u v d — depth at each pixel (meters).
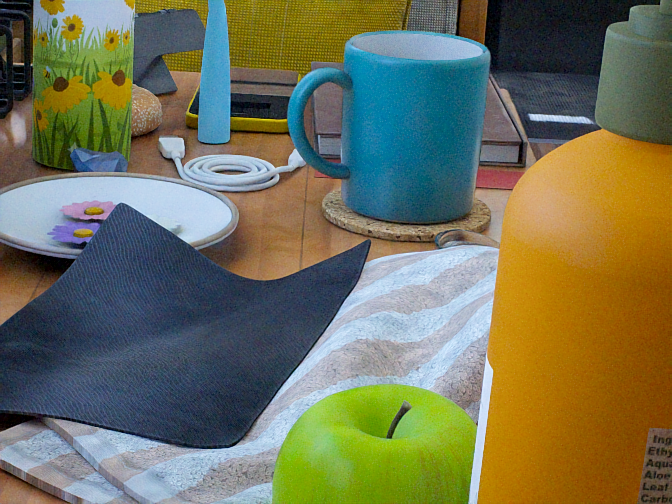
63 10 0.951
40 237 0.843
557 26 4.668
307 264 0.846
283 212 0.929
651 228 0.400
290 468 0.508
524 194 0.427
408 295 0.714
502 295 0.434
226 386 0.654
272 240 0.880
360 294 0.727
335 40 1.518
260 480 0.584
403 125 0.877
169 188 0.910
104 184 0.913
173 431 0.624
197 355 0.685
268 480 0.585
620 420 0.413
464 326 0.671
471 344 0.653
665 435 0.413
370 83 0.878
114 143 0.987
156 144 1.051
